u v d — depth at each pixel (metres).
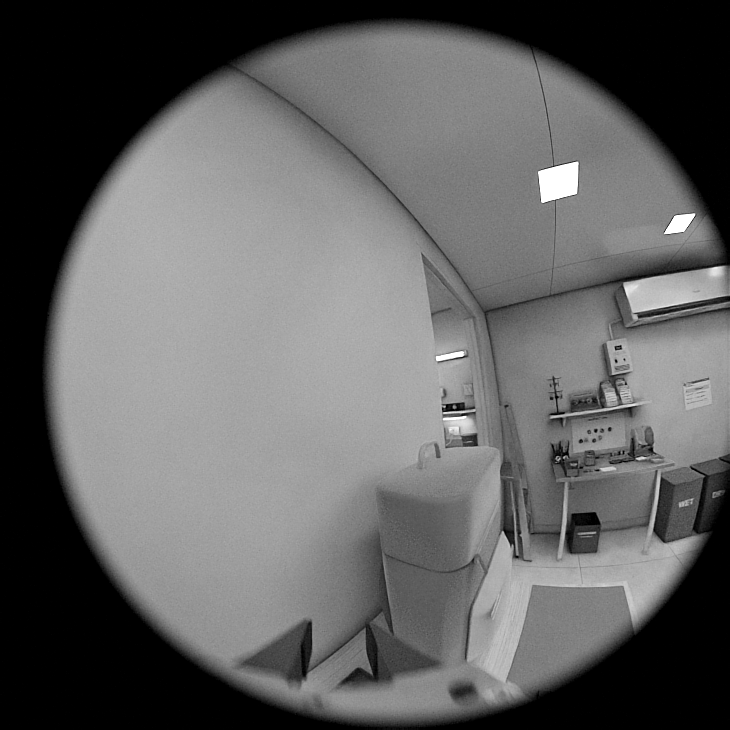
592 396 1.361
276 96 0.250
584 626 0.144
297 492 0.265
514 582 0.340
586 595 0.211
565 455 1.355
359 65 0.221
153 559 0.090
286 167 0.304
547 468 1.541
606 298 1.321
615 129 0.237
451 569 0.182
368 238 0.519
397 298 0.592
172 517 0.127
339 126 0.412
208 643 0.080
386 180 0.657
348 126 0.417
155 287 0.145
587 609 0.177
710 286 0.532
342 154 0.471
